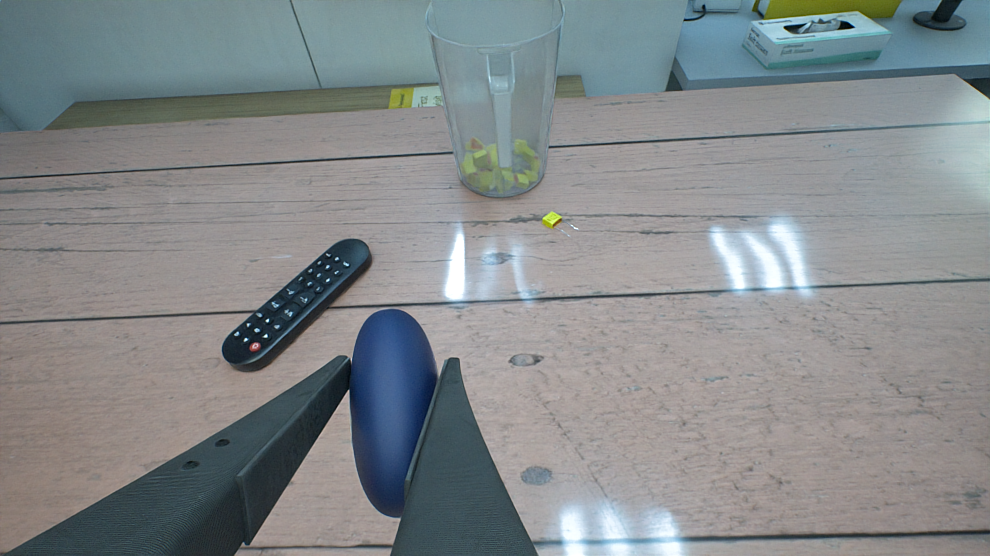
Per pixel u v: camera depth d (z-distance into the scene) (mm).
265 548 350
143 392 444
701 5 1121
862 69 909
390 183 634
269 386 440
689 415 397
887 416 386
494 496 80
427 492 81
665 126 684
